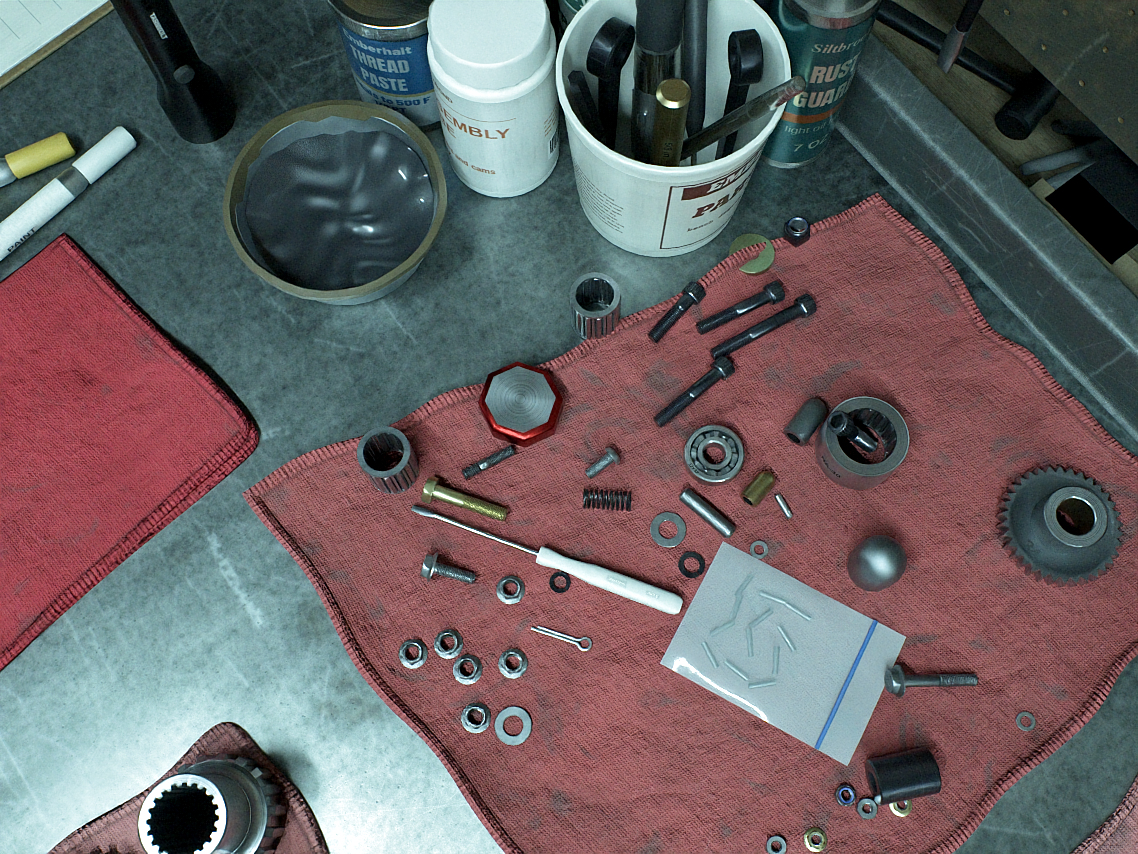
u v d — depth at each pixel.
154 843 0.494
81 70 0.693
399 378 0.628
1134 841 0.548
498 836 0.549
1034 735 0.563
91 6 0.702
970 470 0.607
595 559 0.594
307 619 0.587
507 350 0.633
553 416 0.604
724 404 0.620
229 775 0.536
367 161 0.643
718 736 0.565
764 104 0.541
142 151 0.675
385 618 0.585
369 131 0.647
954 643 0.579
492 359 0.631
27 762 0.566
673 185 0.556
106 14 0.704
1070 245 0.594
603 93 0.600
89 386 0.625
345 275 0.622
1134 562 0.591
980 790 0.556
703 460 0.600
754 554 0.592
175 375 0.621
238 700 0.574
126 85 0.689
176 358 0.624
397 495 0.606
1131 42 0.499
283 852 0.550
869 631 0.578
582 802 0.556
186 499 0.605
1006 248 0.613
